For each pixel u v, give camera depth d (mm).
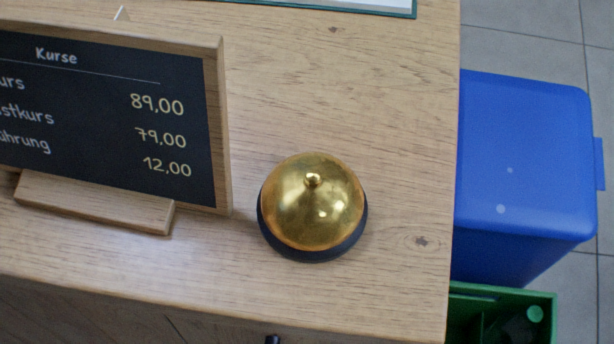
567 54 1712
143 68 402
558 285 1432
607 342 1371
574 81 1673
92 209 502
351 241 496
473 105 1101
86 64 409
